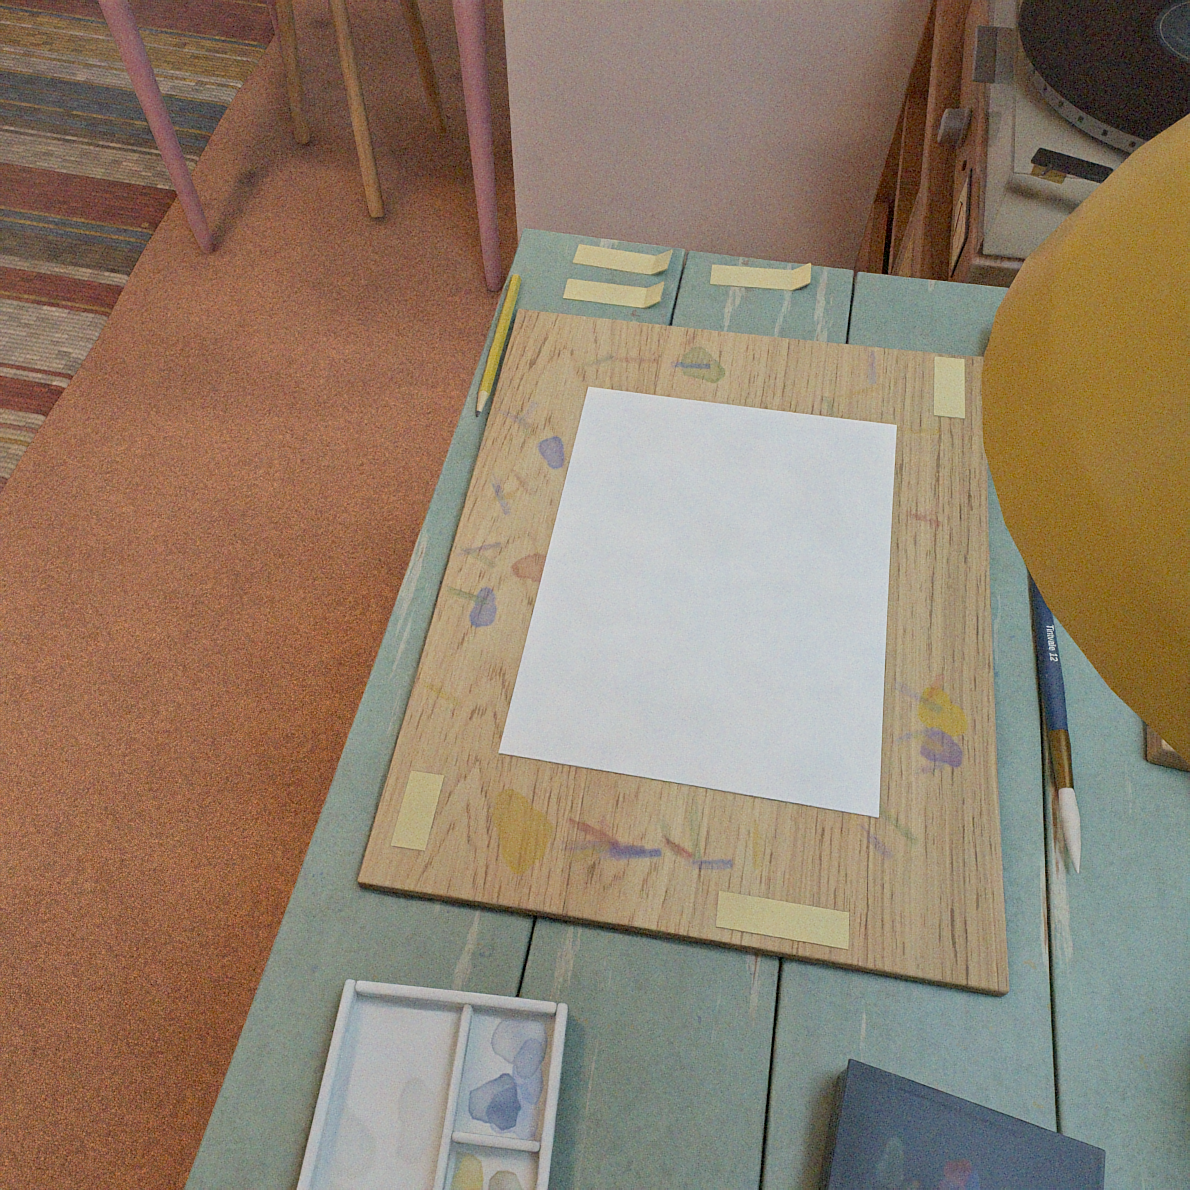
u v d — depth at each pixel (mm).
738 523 630
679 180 1553
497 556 620
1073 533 155
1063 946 512
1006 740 567
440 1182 447
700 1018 495
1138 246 154
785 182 1523
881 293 744
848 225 1562
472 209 2005
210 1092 1216
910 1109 453
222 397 1764
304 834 1371
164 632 1530
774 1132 471
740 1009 497
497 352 709
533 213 1650
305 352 1817
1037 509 160
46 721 1458
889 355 701
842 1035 491
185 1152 1186
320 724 1452
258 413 1746
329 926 518
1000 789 553
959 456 656
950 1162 443
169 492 1661
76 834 1374
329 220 1989
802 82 1402
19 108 2143
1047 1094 479
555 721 562
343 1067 479
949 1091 479
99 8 2317
